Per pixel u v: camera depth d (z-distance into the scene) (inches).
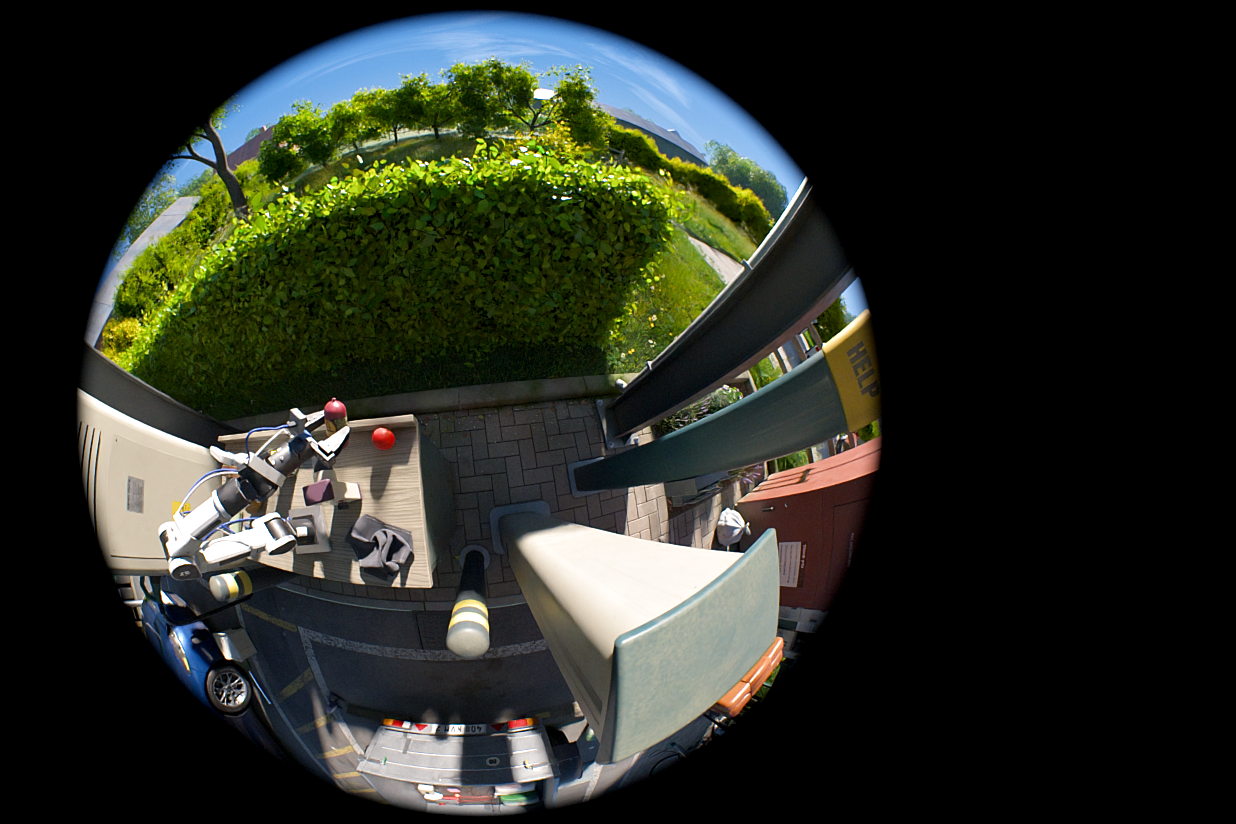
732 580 3.97
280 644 32.68
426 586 19.29
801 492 20.41
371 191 23.63
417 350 59.81
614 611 6.18
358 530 20.58
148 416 15.05
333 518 21.38
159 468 11.77
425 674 35.58
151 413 15.96
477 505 53.32
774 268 9.83
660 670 2.96
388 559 20.08
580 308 50.35
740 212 184.61
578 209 28.29
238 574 19.59
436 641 40.25
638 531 49.58
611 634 5.17
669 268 85.84
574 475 55.14
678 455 21.65
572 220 29.40
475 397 58.58
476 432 59.58
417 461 23.89
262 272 27.40
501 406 62.00
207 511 7.44
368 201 24.28
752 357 17.05
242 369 55.89
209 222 133.55
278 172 133.88
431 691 33.02
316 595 42.34
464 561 44.50
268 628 34.32
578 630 7.01
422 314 50.67
